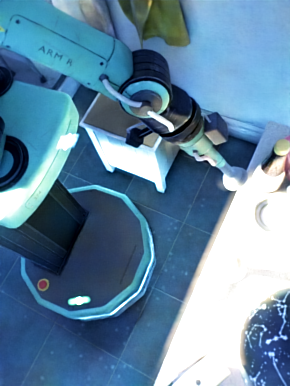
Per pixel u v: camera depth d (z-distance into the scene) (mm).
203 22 1284
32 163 705
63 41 368
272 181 744
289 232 735
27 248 1133
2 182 698
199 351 694
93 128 1421
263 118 1605
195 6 1239
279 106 1486
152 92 414
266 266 738
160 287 1581
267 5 1109
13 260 1731
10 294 1667
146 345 1496
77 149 1927
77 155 1912
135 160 1558
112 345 1516
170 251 1638
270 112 1546
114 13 1456
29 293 1656
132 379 1454
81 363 1506
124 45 410
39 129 735
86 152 1911
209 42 1355
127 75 405
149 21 1365
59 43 369
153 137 1358
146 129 535
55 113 746
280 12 1109
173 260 1619
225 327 704
